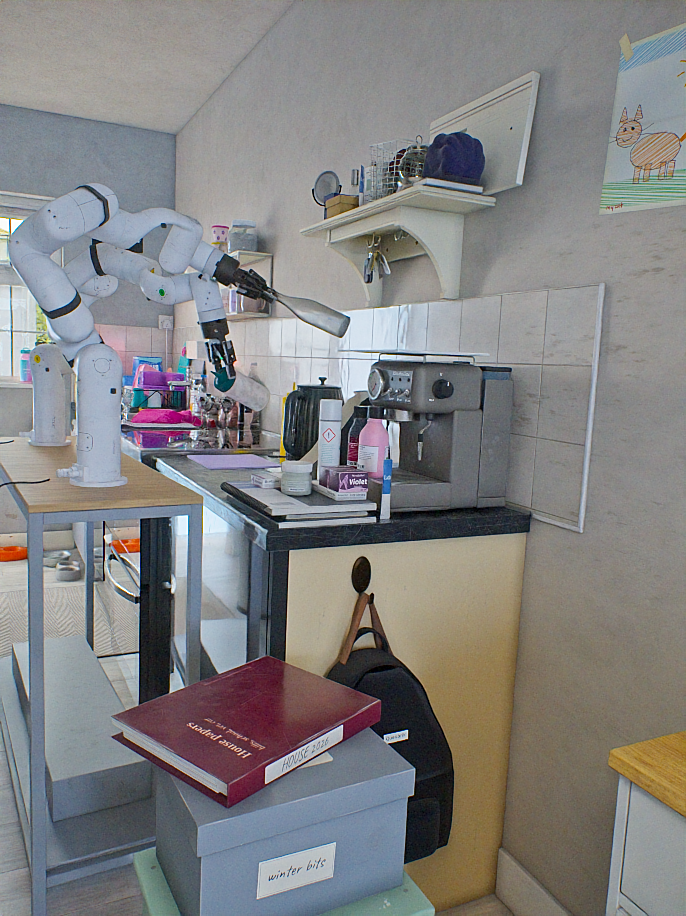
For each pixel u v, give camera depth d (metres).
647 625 1.320
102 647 3.036
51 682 2.146
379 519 1.462
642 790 0.837
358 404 1.903
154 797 1.780
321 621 1.417
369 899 1.017
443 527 1.490
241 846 0.911
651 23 1.291
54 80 3.686
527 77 1.554
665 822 0.809
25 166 4.166
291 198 2.821
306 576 1.390
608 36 1.380
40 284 1.534
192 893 0.922
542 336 1.546
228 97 3.525
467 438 1.550
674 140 1.251
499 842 1.701
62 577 3.905
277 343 2.960
